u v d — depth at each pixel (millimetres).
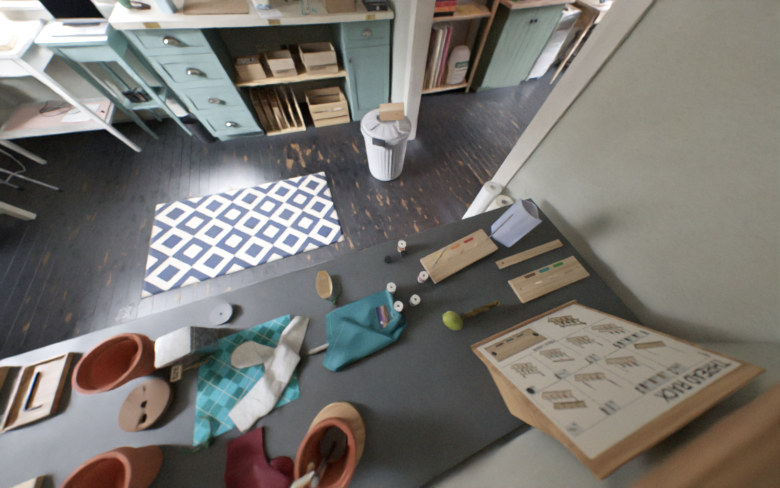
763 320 570
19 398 547
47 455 507
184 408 553
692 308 677
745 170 527
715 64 524
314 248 1713
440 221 1921
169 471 502
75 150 2051
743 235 556
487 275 773
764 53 471
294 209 1884
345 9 1700
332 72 2069
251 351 613
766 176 507
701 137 568
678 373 447
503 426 571
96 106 1977
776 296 542
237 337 630
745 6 476
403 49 1859
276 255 1665
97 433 526
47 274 1514
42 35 1542
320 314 675
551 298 746
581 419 408
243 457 511
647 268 743
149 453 490
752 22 474
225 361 601
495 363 572
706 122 556
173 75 1680
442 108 2782
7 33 1467
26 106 1923
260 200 1908
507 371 540
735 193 548
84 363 519
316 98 2462
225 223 1775
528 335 639
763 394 198
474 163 2317
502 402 595
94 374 523
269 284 712
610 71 686
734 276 588
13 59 1451
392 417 564
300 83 2514
